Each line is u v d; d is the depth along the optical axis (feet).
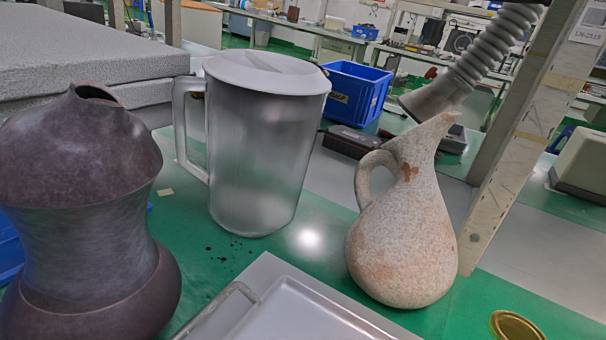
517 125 1.317
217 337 0.932
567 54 1.166
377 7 20.584
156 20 12.819
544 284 1.713
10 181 0.621
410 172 1.233
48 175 0.628
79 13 4.644
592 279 1.825
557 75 1.198
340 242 1.706
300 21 14.419
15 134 0.632
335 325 1.020
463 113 11.380
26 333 0.795
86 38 1.298
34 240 0.728
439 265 1.216
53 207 0.639
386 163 1.336
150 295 0.920
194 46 5.463
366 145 2.566
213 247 1.511
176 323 1.157
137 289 0.896
